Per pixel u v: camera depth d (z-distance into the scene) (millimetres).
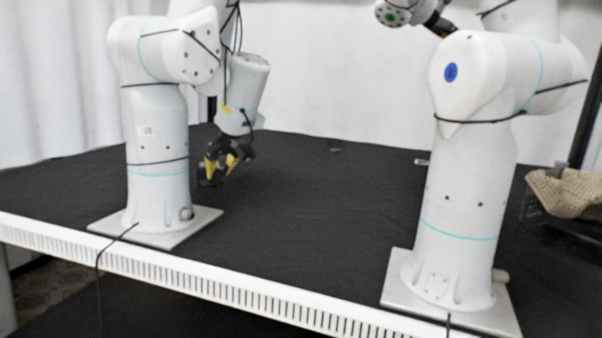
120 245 759
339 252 788
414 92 1746
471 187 572
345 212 997
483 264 611
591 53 1520
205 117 2099
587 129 1530
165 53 666
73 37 1264
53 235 780
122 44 716
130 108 741
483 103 536
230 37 996
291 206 1010
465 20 1625
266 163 1389
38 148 1224
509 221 1020
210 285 677
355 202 1072
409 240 866
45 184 1037
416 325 591
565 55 557
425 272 640
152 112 736
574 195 798
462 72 536
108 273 1535
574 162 1580
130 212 806
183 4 688
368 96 1821
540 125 1626
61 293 1769
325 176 1288
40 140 1231
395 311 615
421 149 1950
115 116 1474
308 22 1840
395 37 1726
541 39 563
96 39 1357
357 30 1768
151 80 744
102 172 1164
